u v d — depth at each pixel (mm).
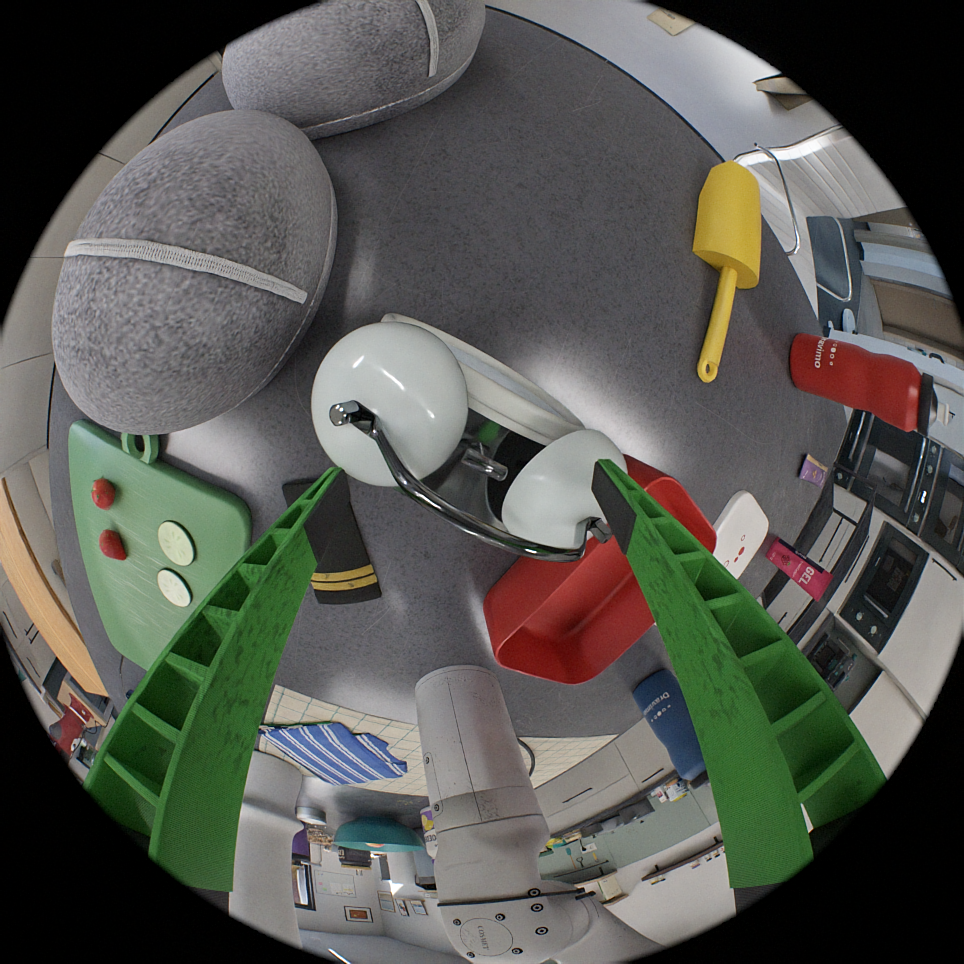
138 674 250
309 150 92
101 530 167
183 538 190
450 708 266
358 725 335
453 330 205
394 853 547
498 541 73
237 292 94
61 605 298
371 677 303
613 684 402
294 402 199
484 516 126
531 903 80
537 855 127
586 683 382
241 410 191
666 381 247
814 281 710
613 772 1527
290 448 209
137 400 81
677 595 53
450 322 202
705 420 269
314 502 79
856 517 990
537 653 284
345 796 453
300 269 125
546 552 78
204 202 57
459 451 114
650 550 65
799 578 316
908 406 109
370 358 82
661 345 235
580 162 167
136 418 88
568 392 235
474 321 205
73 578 179
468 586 279
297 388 197
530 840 141
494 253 190
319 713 316
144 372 76
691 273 215
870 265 1093
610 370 235
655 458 271
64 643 310
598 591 311
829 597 700
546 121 148
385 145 142
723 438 282
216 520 197
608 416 248
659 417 258
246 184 68
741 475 307
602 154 165
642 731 1581
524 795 188
